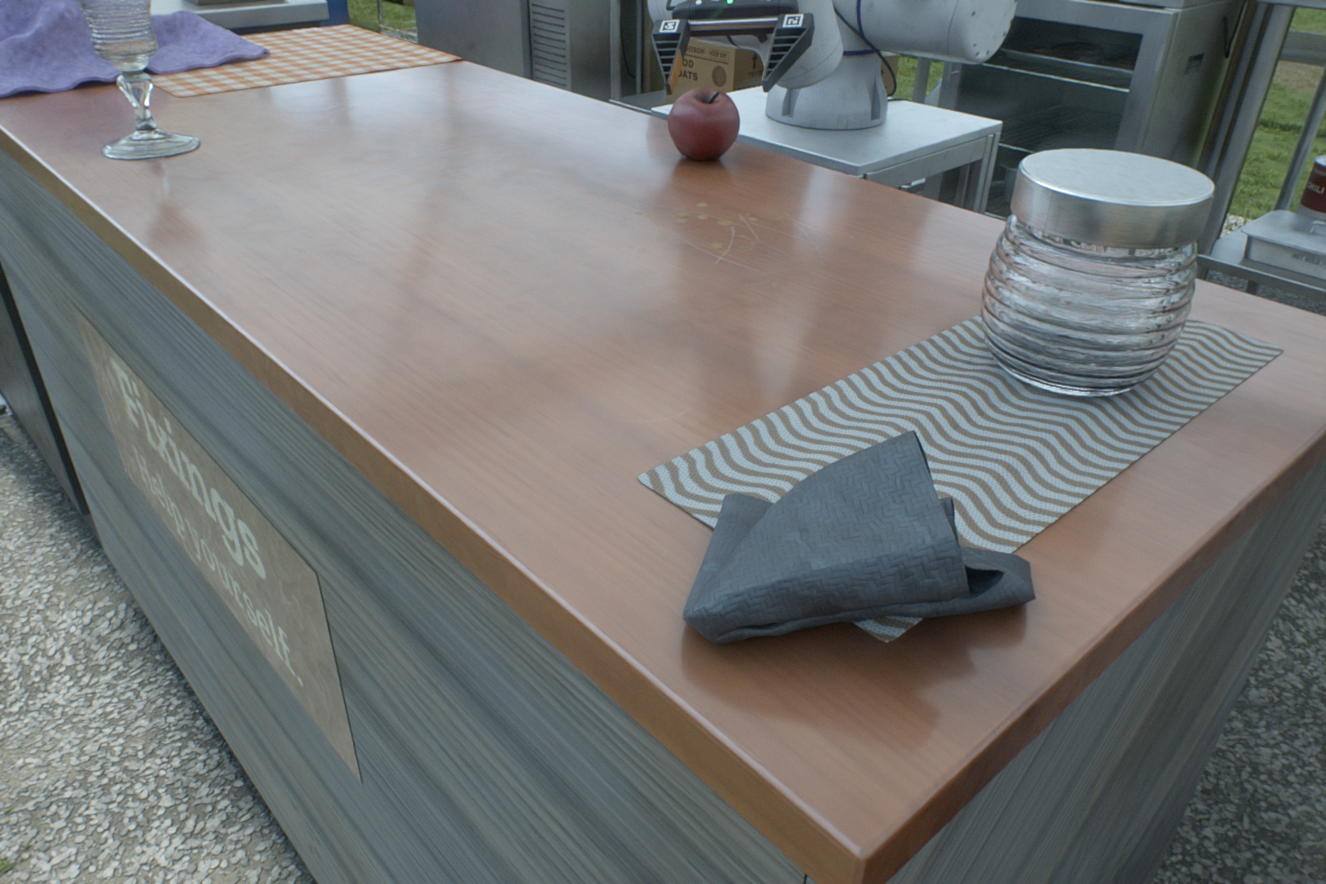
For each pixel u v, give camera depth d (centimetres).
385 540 54.2
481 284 67.9
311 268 69.7
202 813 133.0
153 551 122.3
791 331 62.4
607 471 48.2
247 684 103.8
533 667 44.8
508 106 112.1
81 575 174.5
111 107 108.1
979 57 138.9
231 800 134.8
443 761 60.3
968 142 156.0
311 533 65.1
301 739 91.9
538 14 395.5
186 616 120.1
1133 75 231.4
